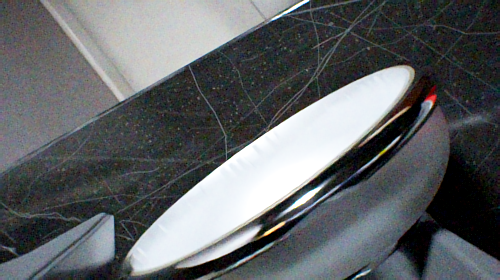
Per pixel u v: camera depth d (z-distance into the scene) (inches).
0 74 29.52
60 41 39.20
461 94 6.30
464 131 6.36
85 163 7.27
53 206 7.45
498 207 6.43
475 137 6.35
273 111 6.71
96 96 38.19
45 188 7.43
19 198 7.52
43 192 7.44
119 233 7.34
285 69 6.60
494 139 6.32
